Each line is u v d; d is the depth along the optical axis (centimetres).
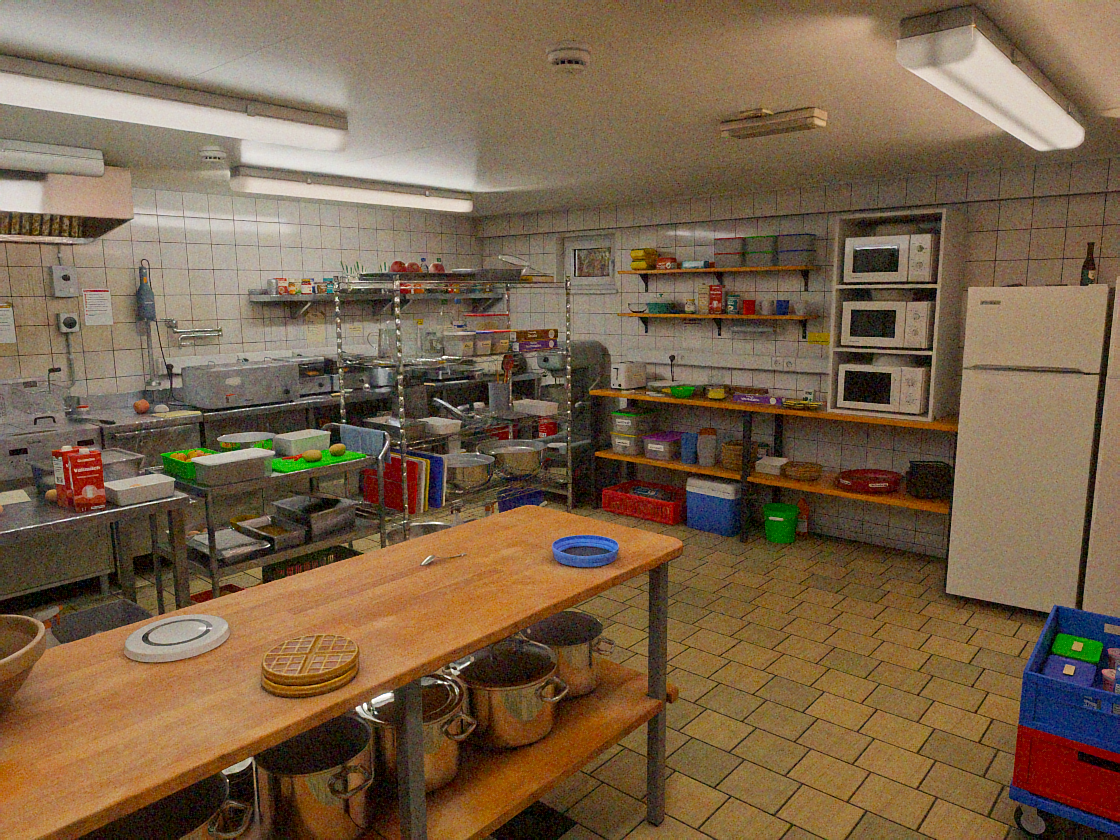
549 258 632.7
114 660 154.0
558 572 200.3
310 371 520.3
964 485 387.0
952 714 292.7
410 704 154.6
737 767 261.6
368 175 428.3
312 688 139.2
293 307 547.8
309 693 139.1
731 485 500.3
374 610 177.2
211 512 289.3
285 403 483.6
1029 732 219.7
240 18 182.7
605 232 592.9
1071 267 402.4
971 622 373.1
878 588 416.9
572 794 247.9
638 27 191.1
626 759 266.2
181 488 301.7
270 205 533.0
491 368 629.0
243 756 125.2
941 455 455.4
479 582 193.8
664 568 220.7
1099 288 344.5
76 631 301.1
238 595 186.7
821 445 502.3
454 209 502.4
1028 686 218.3
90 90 223.5
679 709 297.7
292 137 271.8
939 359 416.5
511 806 179.0
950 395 439.3
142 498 271.2
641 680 236.3
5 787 114.5
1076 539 362.5
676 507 531.7
